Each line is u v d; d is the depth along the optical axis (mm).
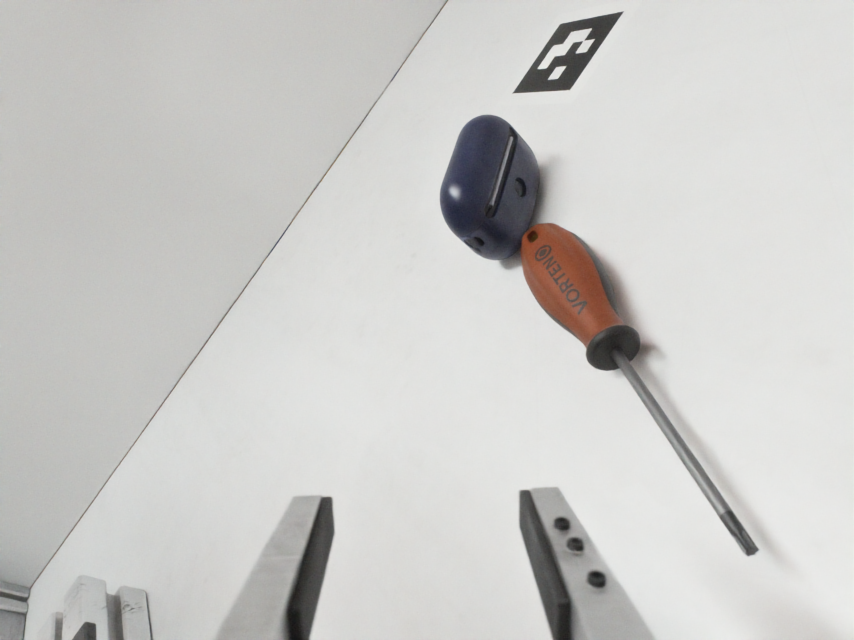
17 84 411
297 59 489
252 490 340
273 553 98
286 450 337
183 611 326
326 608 251
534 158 286
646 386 184
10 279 440
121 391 497
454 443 248
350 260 403
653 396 196
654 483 181
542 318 249
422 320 309
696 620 155
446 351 282
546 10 389
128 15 429
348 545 261
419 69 495
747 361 180
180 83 455
